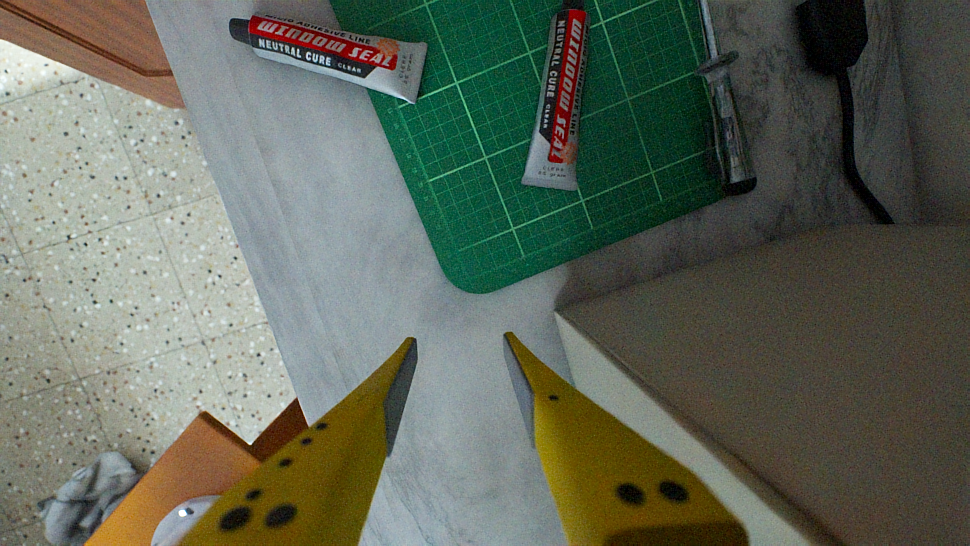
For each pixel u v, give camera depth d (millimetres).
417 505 269
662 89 235
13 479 1138
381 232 245
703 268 240
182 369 1112
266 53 215
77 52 692
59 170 1033
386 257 247
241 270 1081
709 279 216
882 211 248
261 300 248
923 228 192
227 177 238
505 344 160
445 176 238
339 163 239
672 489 59
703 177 243
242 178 238
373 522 270
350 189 241
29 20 589
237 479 390
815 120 244
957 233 174
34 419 1117
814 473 79
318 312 250
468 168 238
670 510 56
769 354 126
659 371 137
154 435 1134
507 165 238
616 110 236
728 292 189
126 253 1066
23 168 1030
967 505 65
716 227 251
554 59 213
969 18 217
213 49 228
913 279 145
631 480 63
